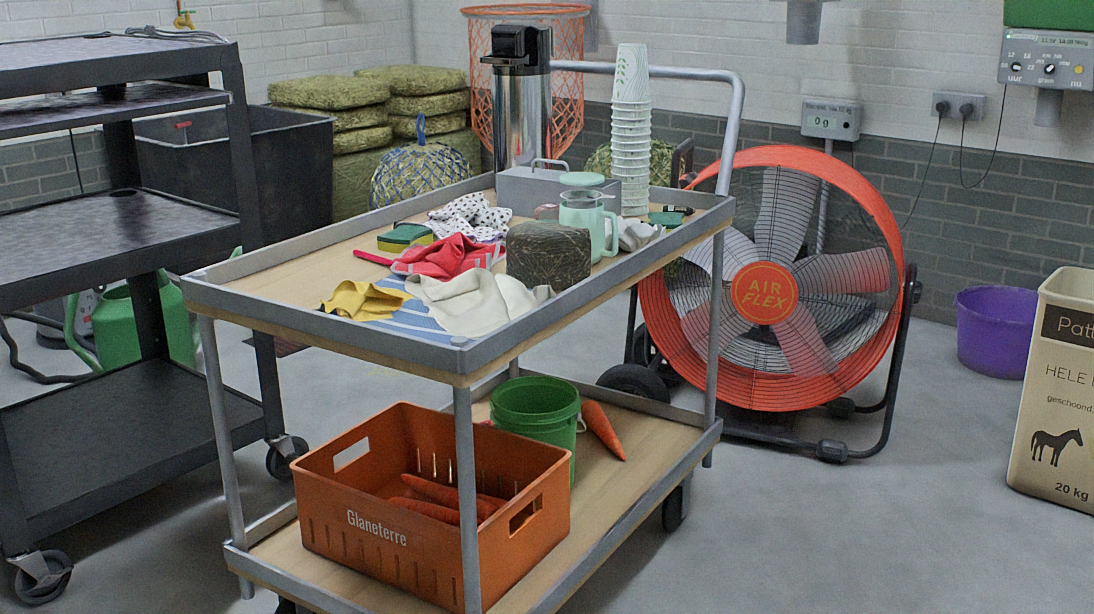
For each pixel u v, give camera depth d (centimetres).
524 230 150.2
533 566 165.3
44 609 189.5
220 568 202.6
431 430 187.2
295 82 390.0
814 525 215.6
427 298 148.2
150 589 195.8
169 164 317.8
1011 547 206.1
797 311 243.6
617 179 188.5
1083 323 205.8
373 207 341.9
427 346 124.1
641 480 192.9
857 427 258.9
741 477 235.5
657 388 245.0
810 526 215.2
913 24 306.3
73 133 345.7
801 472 237.3
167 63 186.5
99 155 355.0
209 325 152.5
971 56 297.4
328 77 403.3
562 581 157.0
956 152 308.8
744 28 345.7
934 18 301.5
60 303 309.9
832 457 239.0
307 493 166.0
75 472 202.5
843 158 334.9
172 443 214.3
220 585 197.1
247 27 390.4
